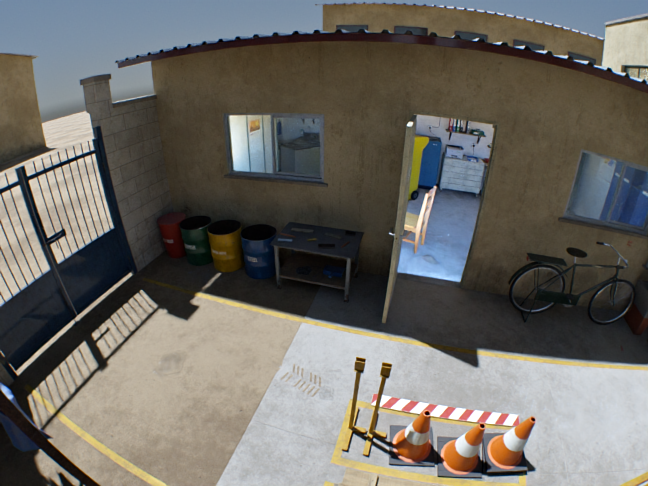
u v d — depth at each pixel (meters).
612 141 2.417
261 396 2.510
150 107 3.754
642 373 2.263
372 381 2.653
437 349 2.950
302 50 3.032
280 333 3.177
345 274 3.746
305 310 3.489
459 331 3.149
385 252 3.892
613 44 4.256
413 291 3.770
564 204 2.913
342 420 2.318
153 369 2.675
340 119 3.288
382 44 2.785
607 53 4.553
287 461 2.006
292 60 3.114
